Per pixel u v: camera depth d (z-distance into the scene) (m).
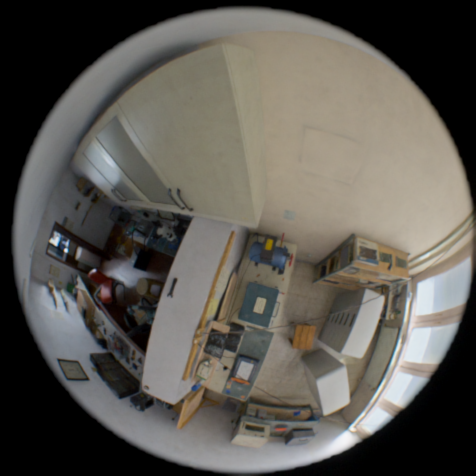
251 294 1.391
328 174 0.754
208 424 0.823
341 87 0.260
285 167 0.842
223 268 1.195
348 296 1.578
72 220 1.980
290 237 1.711
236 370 1.159
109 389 0.530
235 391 1.078
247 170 0.561
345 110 0.358
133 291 2.556
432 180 0.251
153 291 2.503
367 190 0.699
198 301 1.036
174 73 0.191
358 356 0.919
